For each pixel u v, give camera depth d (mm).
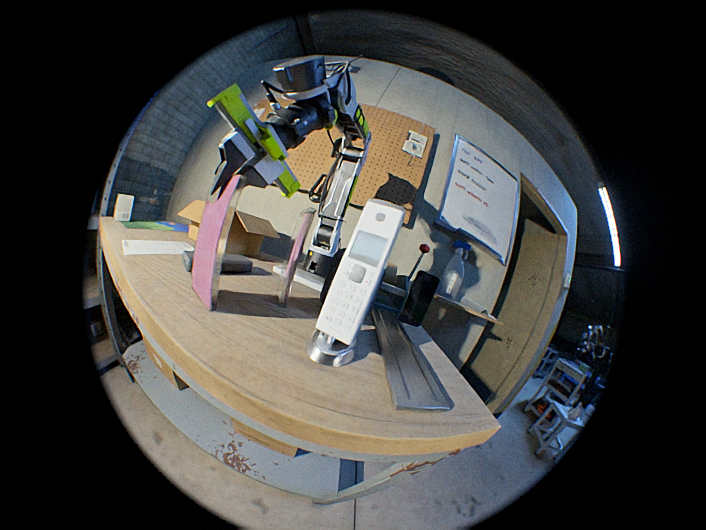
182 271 188
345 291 179
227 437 313
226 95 57
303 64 63
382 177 591
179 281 160
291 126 129
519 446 462
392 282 513
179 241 305
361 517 199
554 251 764
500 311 1361
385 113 526
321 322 183
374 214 178
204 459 216
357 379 155
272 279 364
